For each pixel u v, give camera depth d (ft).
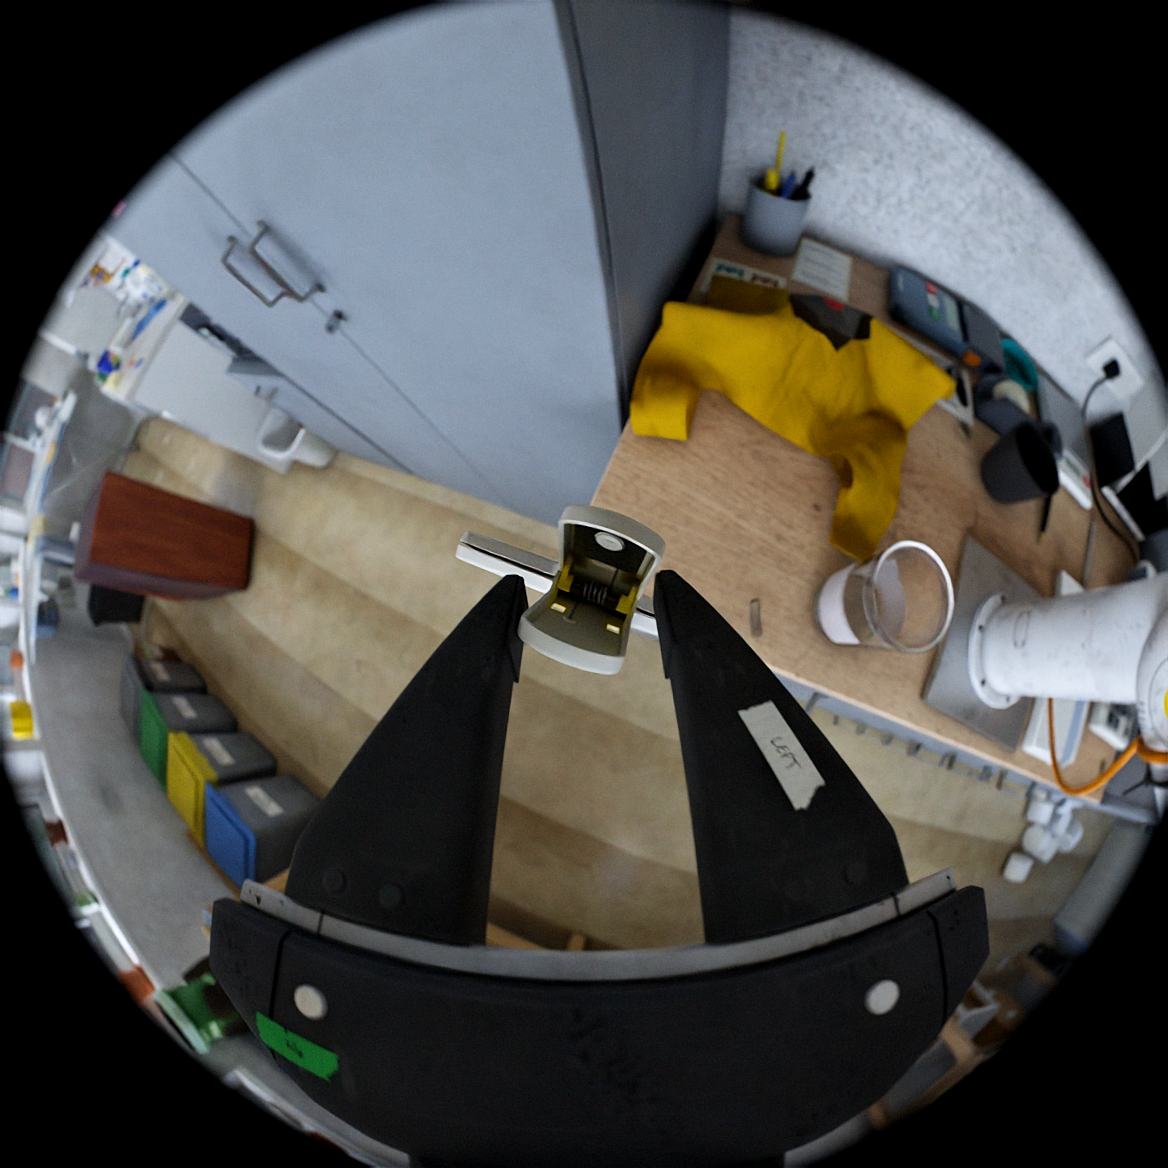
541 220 0.614
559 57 0.214
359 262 0.847
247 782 3.450
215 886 2.502
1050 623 0.627
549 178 0.494
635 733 3.813
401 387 1.814
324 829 0.183
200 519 3.740
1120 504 0.795
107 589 4.179
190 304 1.583
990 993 1.954
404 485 4.481
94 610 4.189
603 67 0.269
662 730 3.785
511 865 3.771
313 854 0.169
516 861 3.772
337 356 1.611
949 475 1.065
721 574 1.134
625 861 3.643
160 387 2.333
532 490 2.940
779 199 0.947
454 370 1.465
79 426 4.203
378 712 4.170
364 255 0.811
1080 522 0.924
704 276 1.278
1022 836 2.804
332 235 0.715
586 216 0.577
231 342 1.799
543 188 0.523
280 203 0.544
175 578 3.340
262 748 4.283
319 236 0.717
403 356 1.455
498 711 0.274
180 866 2.327
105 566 2.294
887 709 1.014
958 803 3.152
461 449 2.574
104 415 5.013
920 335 1.137
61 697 2.320
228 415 3.462
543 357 1.181
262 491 4.878
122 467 6.392
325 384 2.093
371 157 0.437
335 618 4.391
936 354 1.110
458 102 0.312
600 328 0.943
